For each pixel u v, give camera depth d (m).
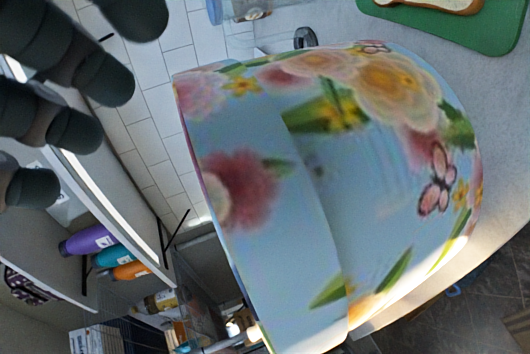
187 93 0.145
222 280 1.388
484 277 1.018
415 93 0.165
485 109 0.151
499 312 0.929
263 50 0.543
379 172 0.140
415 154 0.148
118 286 1.013
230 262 0.111
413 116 0.156
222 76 0.157
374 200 0.137
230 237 0.112
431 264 0.174
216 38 0.529
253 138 0.128
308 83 0.159
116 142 0.582
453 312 1.287
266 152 0.126
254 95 0.143
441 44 0.167
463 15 0.126
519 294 0.807
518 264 0.808
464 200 0.164
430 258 0.166
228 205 0.115
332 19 0.285
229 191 0.117
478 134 0.165
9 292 0.711
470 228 0.185
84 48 0.053
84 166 0.409
